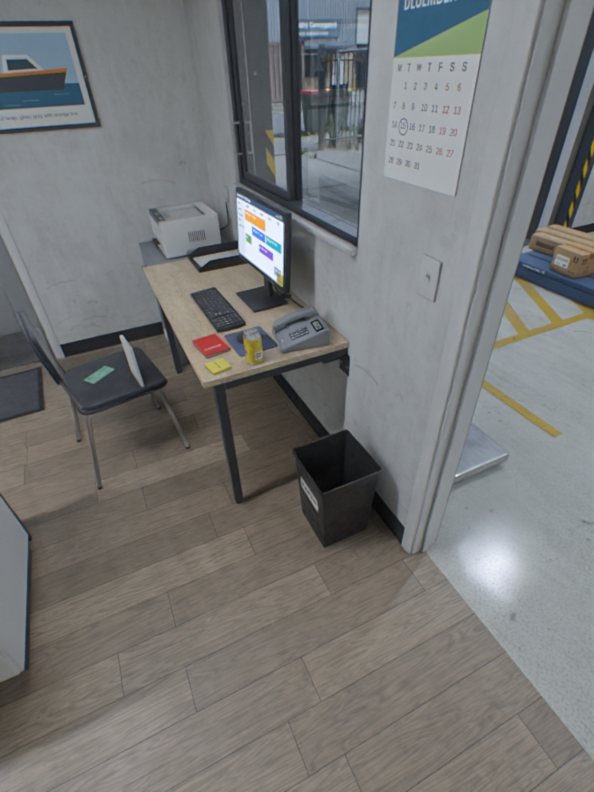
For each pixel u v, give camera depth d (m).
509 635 1.532
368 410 1.772
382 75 1.141
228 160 2.436
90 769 1.276
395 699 1.390
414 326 1.330
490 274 1.051
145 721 1.366
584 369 2.804
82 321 3.061
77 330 3.080
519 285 3.860
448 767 1.253
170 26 2.384
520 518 1.918
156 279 2.326
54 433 2.477
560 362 2.876
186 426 2.487
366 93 1.248
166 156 2.720
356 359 1.737
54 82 2.301
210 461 2.259
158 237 2.668
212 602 1.663
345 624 1.581
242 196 1.944
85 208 2.688
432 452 1.422
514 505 1.974
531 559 1.760
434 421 1.356
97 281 2.956
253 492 2.085
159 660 1.506
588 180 4.465
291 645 1.530
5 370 3.026
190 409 2.610
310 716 1.362
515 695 1.388
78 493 2.117
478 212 0.973
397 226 1.265
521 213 0.966
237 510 2.004
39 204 2.576
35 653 1.537
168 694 1.423
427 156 1.074
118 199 2.738
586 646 1.496
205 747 1.308
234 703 1.396
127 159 2.640
